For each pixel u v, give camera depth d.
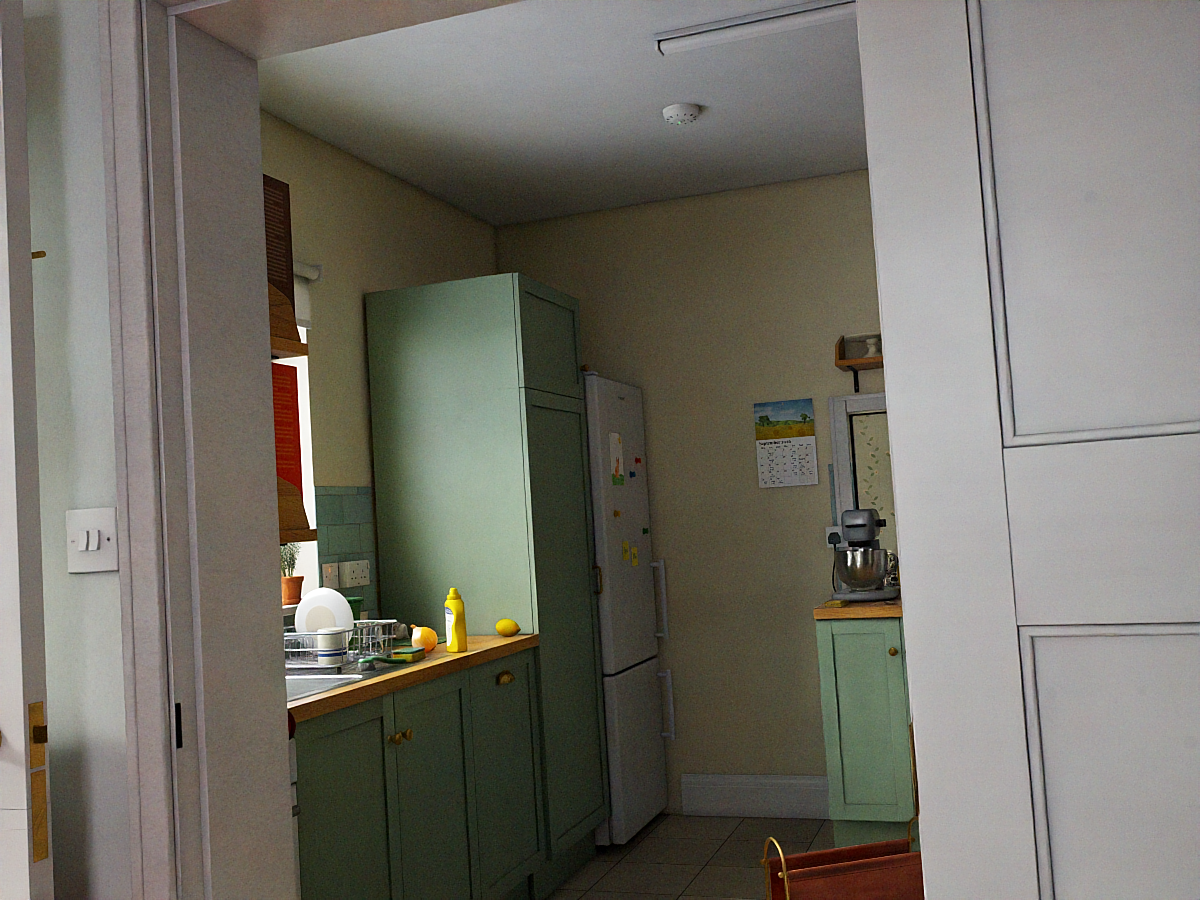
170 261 1.592
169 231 1.595
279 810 1.705
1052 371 1.122
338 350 4.063
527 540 3.981
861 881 3.153
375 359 4.202
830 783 4.224
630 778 4.575
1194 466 1.058
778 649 4.904
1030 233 1.133
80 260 1.607
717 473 5.017
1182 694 1.068
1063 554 1.102
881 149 1.183
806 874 3.112
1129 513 1.079
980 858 1.125
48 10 1.641
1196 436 1.058
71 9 1.627
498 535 4.018
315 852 2.697
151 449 1.539
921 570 1.156
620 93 3.806
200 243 1.636
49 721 1.598
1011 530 1.122
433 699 3.284
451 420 4.093
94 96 1.609
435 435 4.111
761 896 3.889
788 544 4.905
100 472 1.583
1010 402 1.130
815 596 4.860
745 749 4.936
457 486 4.076
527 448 3.994
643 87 3.765
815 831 4.621
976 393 1.139
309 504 3.856
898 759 4.148
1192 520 1.058
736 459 4.991
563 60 3.503
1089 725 1.100
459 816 3.376
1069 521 1.101
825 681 4.242
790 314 4.935
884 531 8.355
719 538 5.005
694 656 5.024
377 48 3.332
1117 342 1.098
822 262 4.897
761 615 4.933
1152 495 1.072
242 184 1.739
